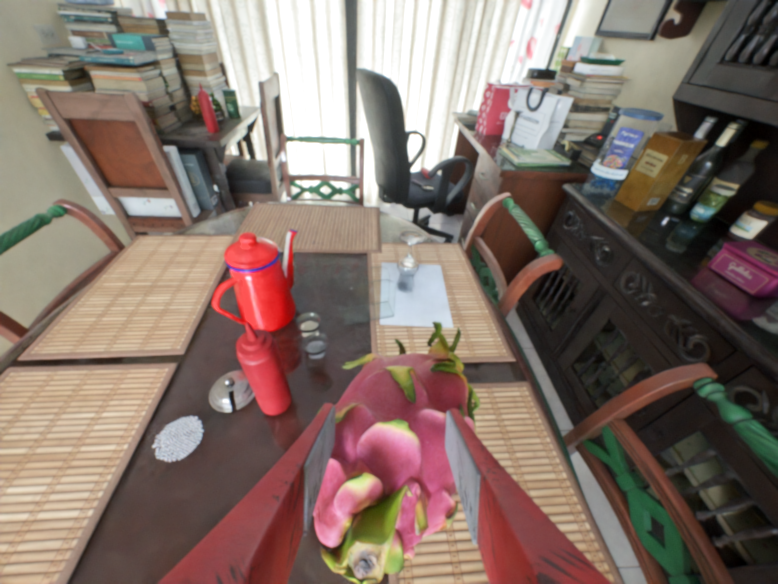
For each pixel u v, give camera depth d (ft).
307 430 0.329
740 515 2.666
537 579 0.169
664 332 2.998
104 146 4.398
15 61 4.309
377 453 0.376
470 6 6.180
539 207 5.317
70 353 1.940
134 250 2.777
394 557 0.328
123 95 3.888
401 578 1.236
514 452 1.625
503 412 1.790
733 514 2.669
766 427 2.226
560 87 5.780
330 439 0.377
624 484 2.058
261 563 0.180
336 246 2.988
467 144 7.678
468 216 6.564
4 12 4.170
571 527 1.392
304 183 8.584
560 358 4.582
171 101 5.064
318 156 8.358
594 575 0.169
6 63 4.202
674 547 1.745
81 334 2.054
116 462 1.495
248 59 6.894
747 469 2.336
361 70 5.164
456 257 2.951
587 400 4.018
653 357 3.110
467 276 2.737
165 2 6.063
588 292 4.028
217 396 1.718
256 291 1.916
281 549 0.214
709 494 2.777
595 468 2.276
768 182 3.312
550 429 1.728
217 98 5.961
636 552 1.959
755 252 2.688
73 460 1.493
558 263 2.595
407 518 0.350
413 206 6.199
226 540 0.184
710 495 2.771
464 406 0.501
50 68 4.190
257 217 3.329
